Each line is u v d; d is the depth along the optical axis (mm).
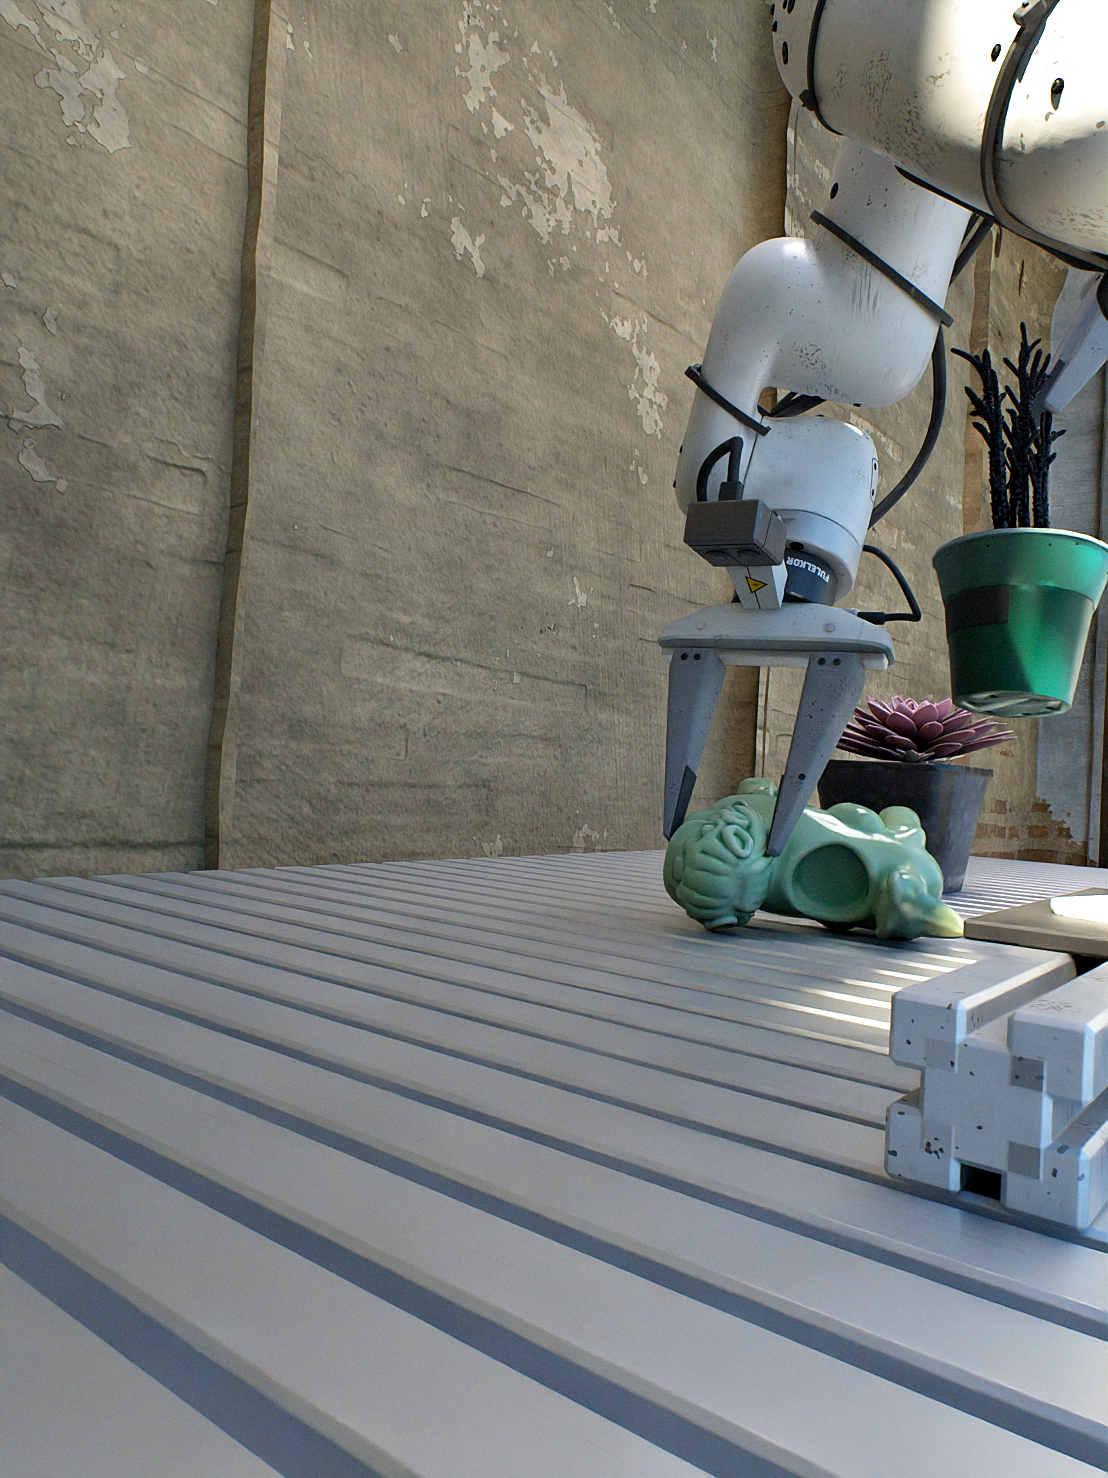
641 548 1478
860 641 573
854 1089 288
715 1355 151
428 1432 130
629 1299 166
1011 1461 131
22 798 737
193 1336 150
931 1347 157
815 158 1736
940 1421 138
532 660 1294
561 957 464
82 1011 323
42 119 738
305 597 1020
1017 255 3027
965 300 2334
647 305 1481
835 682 570
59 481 753
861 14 372
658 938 534
